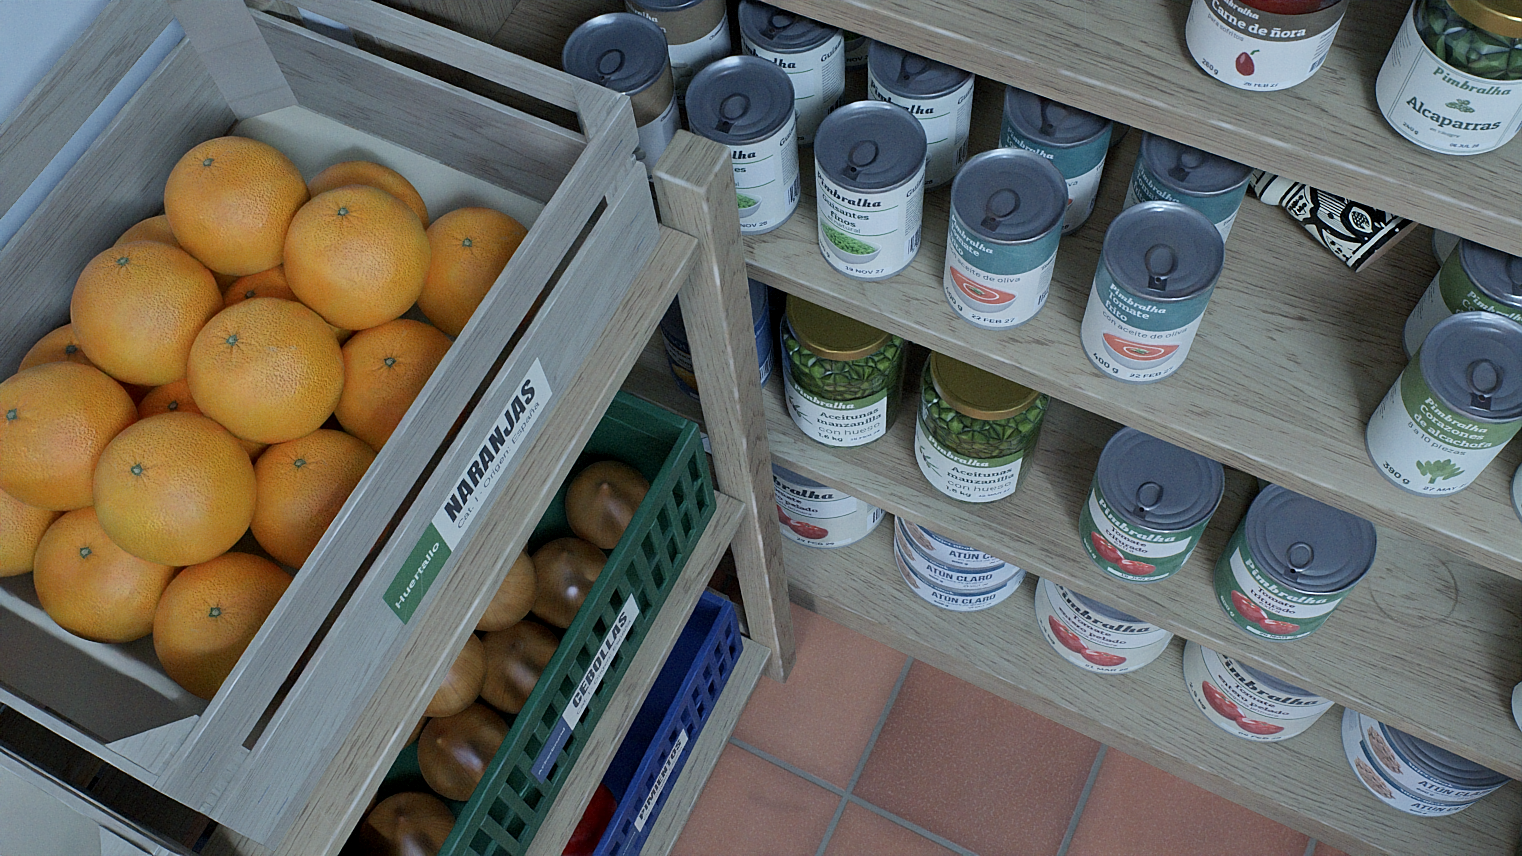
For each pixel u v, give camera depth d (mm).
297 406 726
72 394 714
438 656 768
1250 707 1440
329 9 815
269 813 697
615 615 1087
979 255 934
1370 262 1006
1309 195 980
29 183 798
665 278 866
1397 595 1233
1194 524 1147
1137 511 1158
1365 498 934
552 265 746
